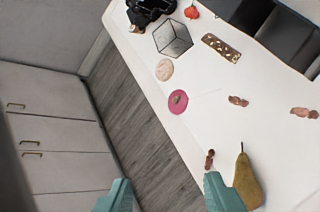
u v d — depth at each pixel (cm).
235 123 68.6
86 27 228.4
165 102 86.9
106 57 248.4
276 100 61.6
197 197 161.0
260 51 65.8
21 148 163.4
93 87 258.1
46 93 214.3
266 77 64.0
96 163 192.8
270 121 62.1
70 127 203.4
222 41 70.7
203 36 75.4
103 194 176.2
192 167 76.5
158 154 188.0
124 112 219.8
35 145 171.8
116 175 195.6
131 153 208.0
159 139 189.0
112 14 115.3
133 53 101.4
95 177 182.9
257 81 65.6
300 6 59.1
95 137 211.8
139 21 86.7
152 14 83.1
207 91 75.9
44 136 181.9
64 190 160.8
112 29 113.7
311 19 57.1
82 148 195.3
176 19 87.6
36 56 226.0
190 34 82.7
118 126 223.3
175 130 82.6
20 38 206.7
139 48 99.2
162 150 185.8
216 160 71.2
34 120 186.6
